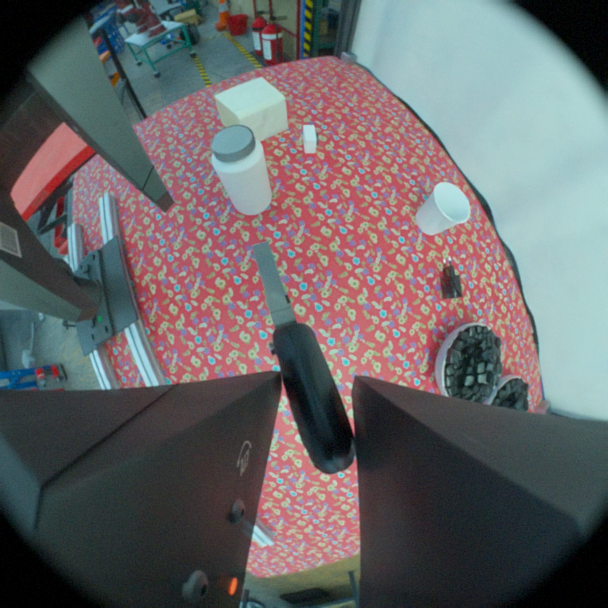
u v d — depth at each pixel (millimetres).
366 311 386
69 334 1021
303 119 415
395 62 345
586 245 200
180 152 401
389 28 263
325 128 414
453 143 394
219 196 394
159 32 754
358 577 937
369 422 57
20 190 452
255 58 1240
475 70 208
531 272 367
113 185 391
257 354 375
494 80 188
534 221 299
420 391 52
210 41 1277
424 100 382
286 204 396
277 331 85
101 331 321
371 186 405
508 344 392
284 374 81
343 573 942
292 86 426
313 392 75
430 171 415
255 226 391
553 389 349
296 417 77
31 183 457
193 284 380
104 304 325
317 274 388
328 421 71
